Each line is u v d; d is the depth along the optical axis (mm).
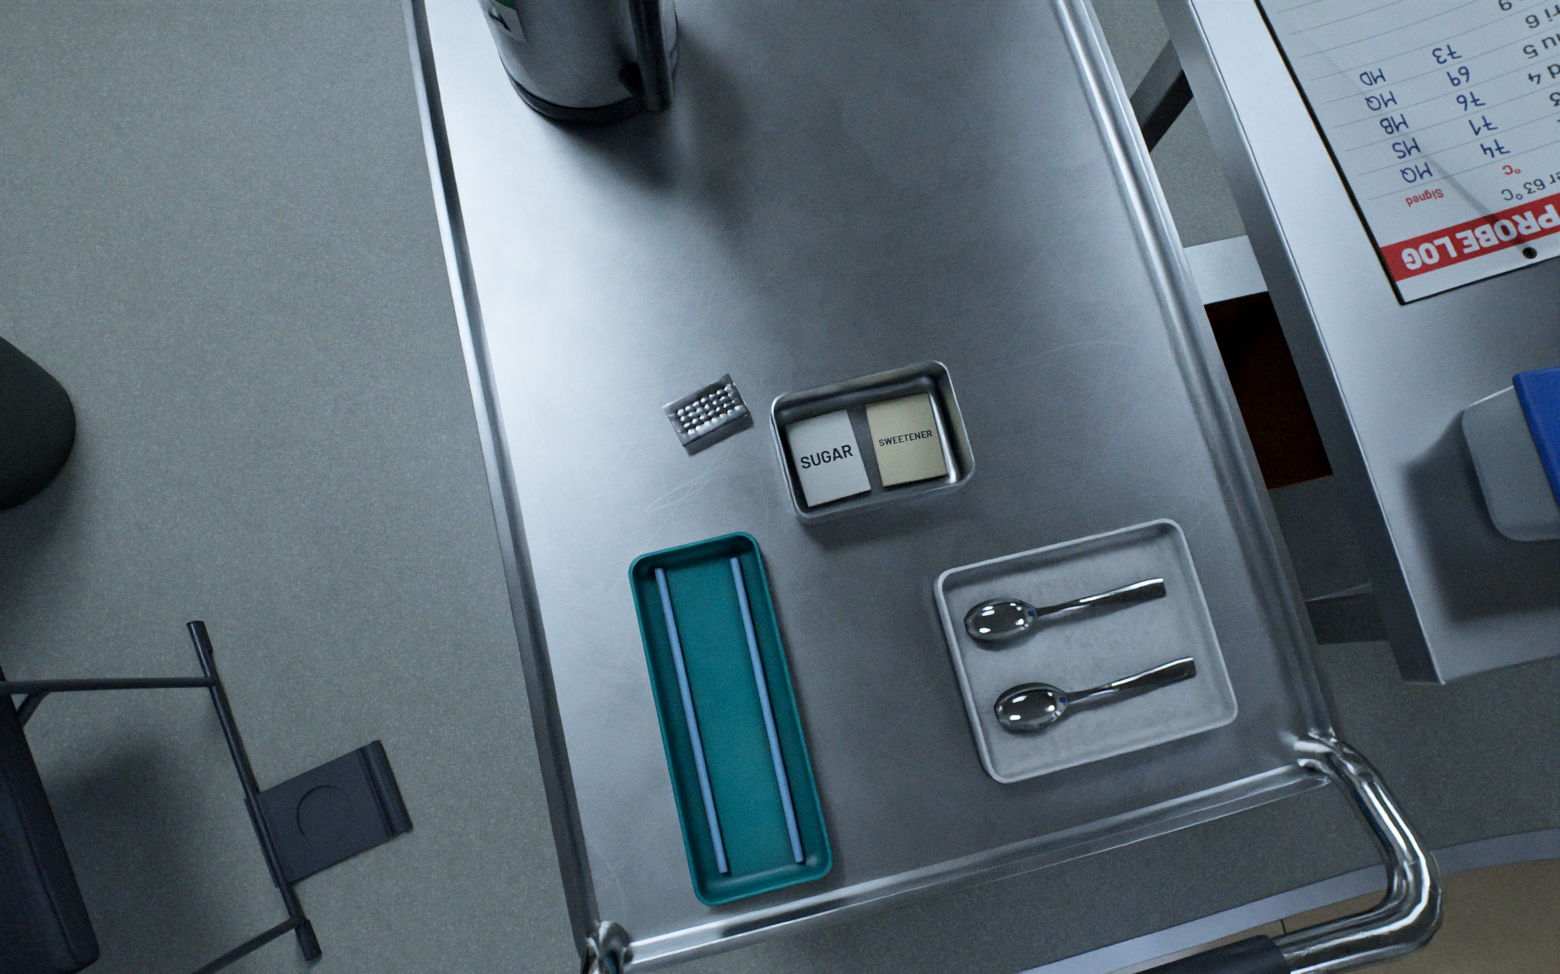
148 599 1486
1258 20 704
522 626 566
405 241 1614
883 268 636
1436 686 1500
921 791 570
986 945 1412
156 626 1478
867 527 601
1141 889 1431
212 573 1496
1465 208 672
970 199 647
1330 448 670
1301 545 1246
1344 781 532
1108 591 584
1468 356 654
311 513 1519
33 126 1643
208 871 1408
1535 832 1458
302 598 1492
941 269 637
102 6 1692
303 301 1589
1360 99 688
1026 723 570
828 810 566
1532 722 1493
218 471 1529
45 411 1440
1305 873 1440
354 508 1522
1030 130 658
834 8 674
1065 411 619
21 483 1444
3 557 1494
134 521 1510
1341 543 1248
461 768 1447
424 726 1458
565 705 575
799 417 612
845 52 667
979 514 604
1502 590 621
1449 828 1457
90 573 1492
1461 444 641
